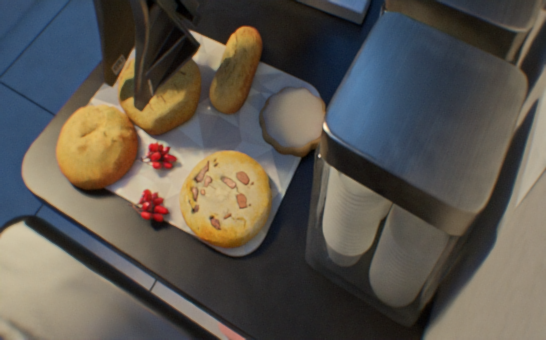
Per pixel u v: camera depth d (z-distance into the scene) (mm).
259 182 458
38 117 1652
